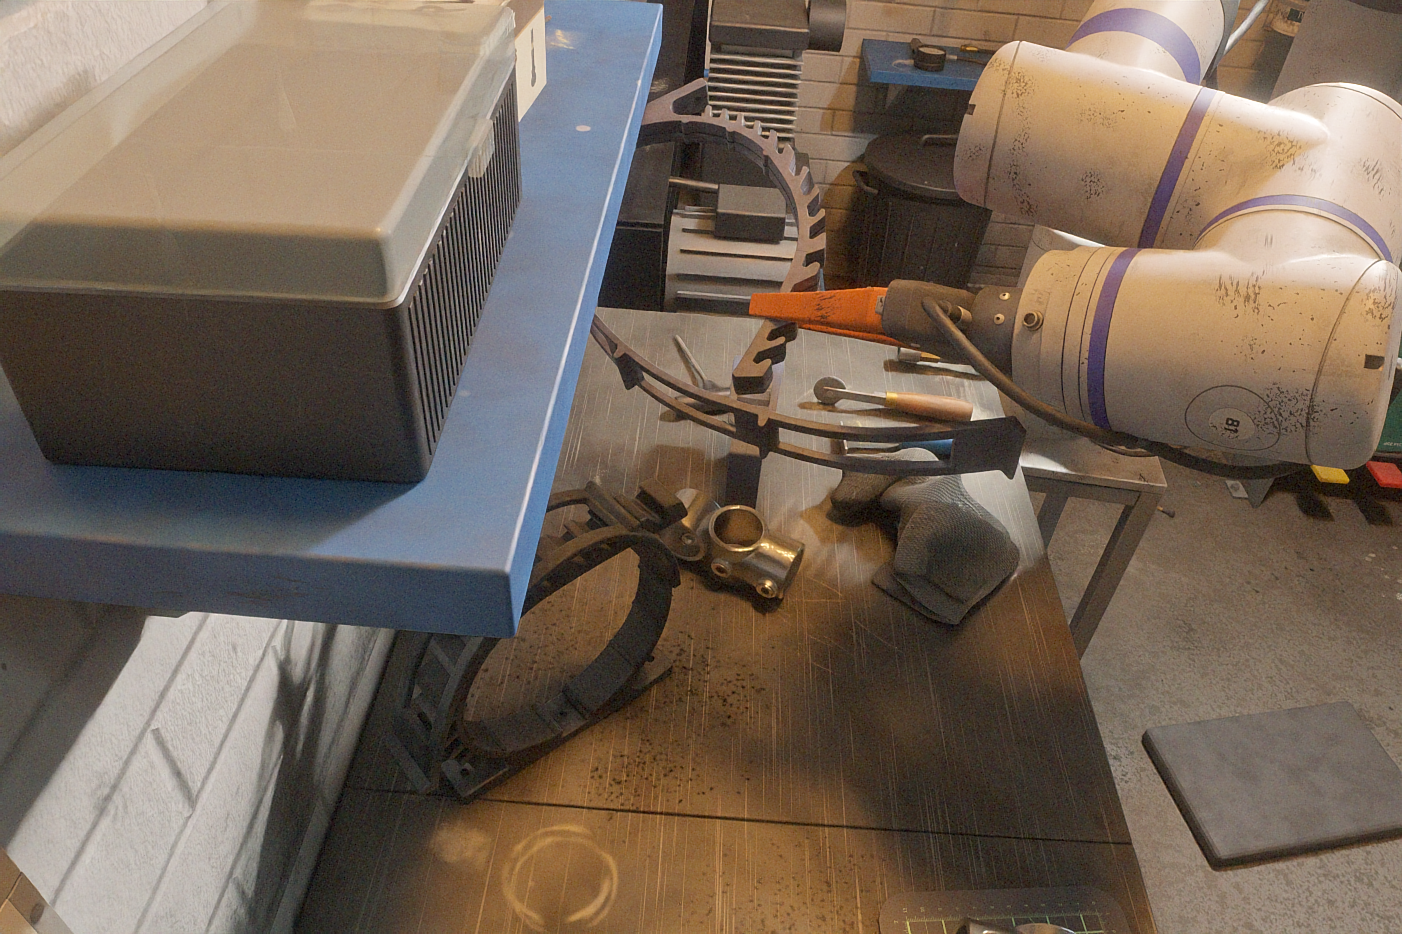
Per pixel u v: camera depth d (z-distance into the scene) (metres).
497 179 0.381
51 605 0.378
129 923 0.448
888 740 0.793
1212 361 0.452
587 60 0.596
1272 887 1.620
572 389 0.379
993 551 0.899
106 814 0.425
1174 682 1.947
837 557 0.947
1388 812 1.696
